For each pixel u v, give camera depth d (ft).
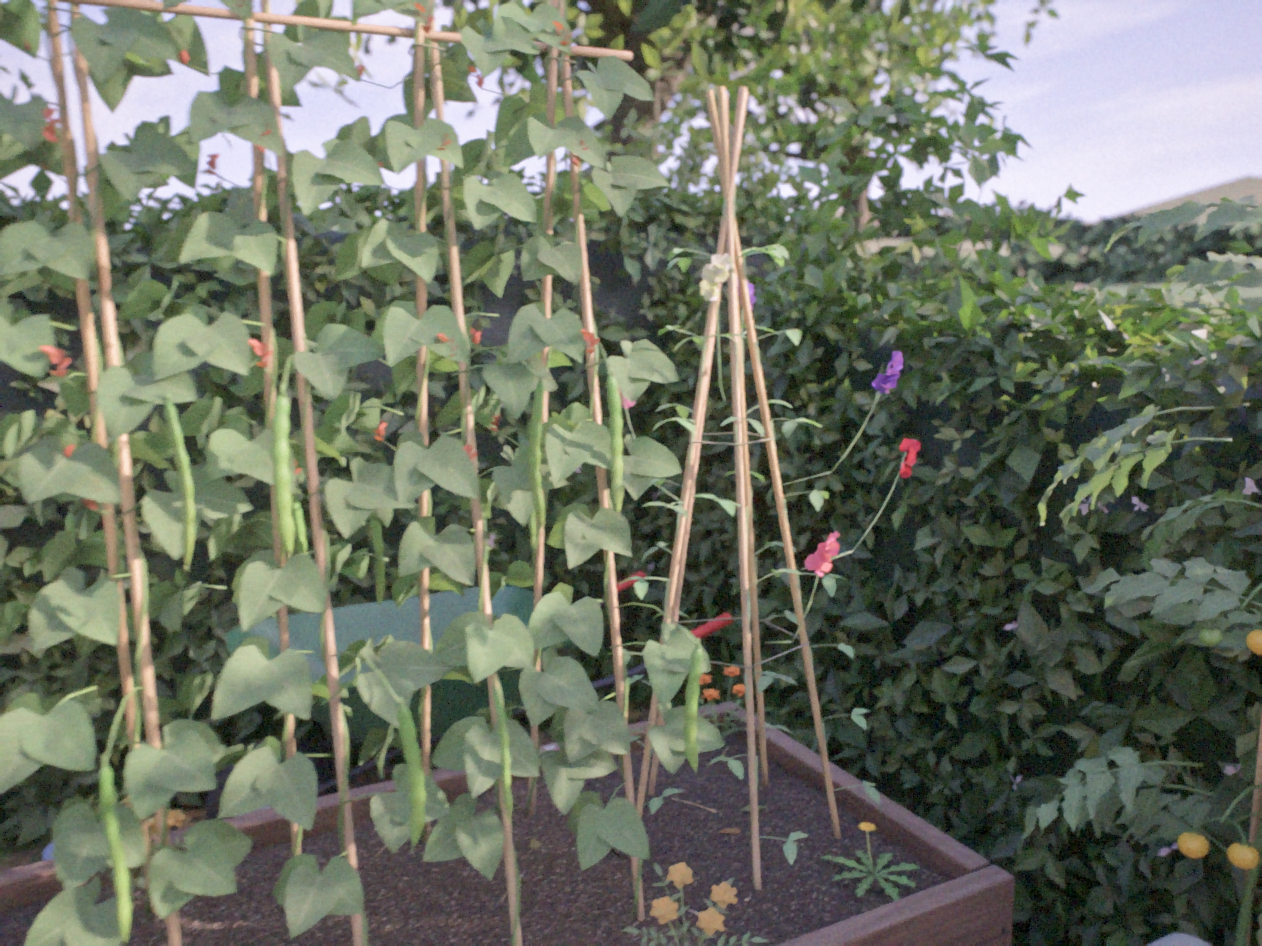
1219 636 4.487
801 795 6.286
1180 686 5.875
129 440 4.664
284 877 4.232
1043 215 8.952
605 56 5.001
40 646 3.773
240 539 5.130
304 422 4.350
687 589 11.547
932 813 8.249
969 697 7.761
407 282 9.916
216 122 3.873
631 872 5.477
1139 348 6.497
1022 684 7.039
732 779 6.556
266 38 4.297
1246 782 5.658
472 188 4.420
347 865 4.218
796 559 9.602
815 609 9.286
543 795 6.413
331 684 4.408
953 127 10.136
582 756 4.541
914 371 7.652
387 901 5.272
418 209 4.778
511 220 11.732
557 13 4.460
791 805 6.175
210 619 9.518
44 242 3.812
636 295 11.439
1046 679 6.917
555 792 4.529
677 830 5.936
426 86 5.012
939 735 8.019
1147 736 6.318
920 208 10.130
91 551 4.760
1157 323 6.523
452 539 4.471
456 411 5.535
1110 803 5.027
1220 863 6.001
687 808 6.184
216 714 3.743
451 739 4.366
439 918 5.141
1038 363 7.097
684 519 5.460
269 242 4.106
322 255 9.972
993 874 5.177
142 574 4.085
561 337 4.457
